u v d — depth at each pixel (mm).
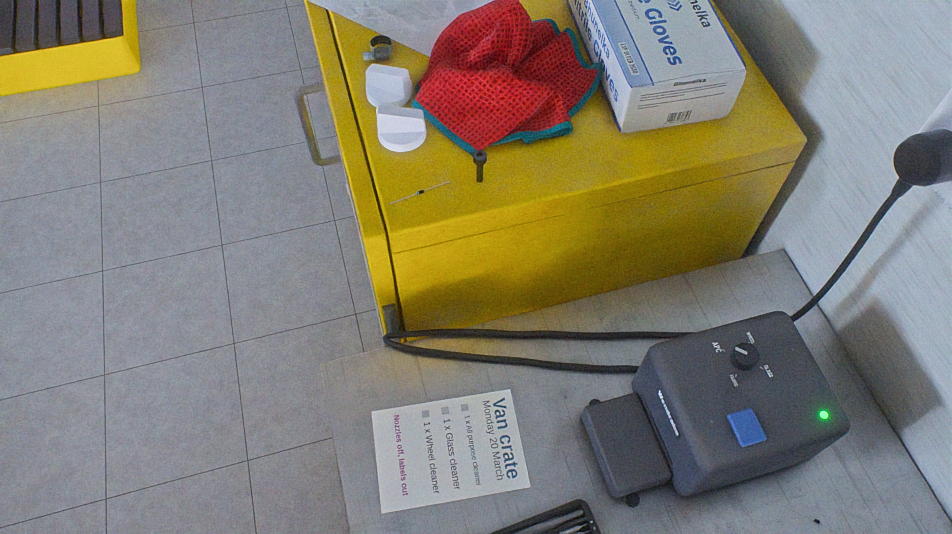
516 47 772
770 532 711
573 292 897
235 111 2208
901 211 688
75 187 2051
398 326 844
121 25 2169
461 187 721
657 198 770
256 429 1690
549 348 812
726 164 753
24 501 1602
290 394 1735
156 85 2260
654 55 726
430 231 704
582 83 788
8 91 2216
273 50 2348
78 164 2094
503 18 775
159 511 1592
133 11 2384
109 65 2234
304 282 1897
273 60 2324
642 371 725
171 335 1814
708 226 853
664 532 710
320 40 835
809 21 751
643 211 784
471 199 713
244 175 2080
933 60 615
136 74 2284
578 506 716
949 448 701
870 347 776
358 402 776
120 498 1606
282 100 2234
